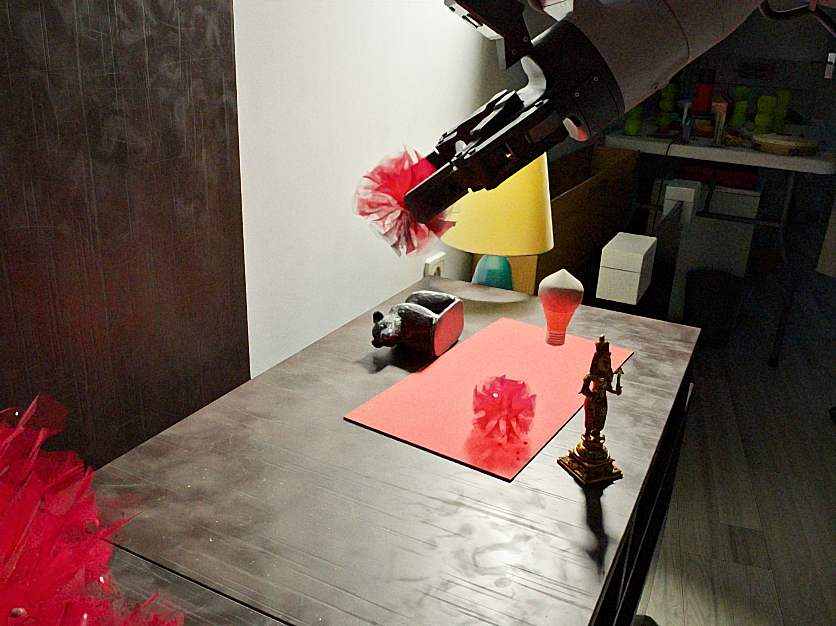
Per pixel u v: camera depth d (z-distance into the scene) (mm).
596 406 695
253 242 959
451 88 1415
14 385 647
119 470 684
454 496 672
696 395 2335
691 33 453
